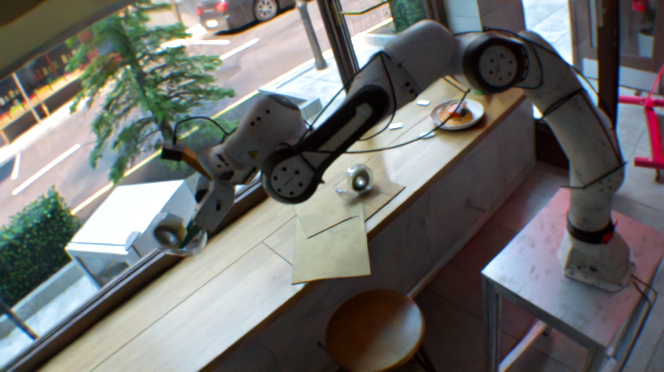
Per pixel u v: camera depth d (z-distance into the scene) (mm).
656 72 2533
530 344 1458
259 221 1403
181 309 1164
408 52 681
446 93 1749
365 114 676
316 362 1683
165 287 1265
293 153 681
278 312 1079
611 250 837
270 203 1469
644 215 1848
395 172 1399
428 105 1707
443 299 1919
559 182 2277
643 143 2274
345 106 673
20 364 1057
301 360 1619
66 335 1149
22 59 837
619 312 792
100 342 1132
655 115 2450
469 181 1997
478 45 629
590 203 807
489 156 2057
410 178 1349
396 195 1301
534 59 672
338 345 1219
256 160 776
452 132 1492
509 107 1524
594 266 868
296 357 1594
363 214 1261
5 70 817
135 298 1261
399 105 712
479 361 1600
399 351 1141
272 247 1276
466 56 651
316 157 685
